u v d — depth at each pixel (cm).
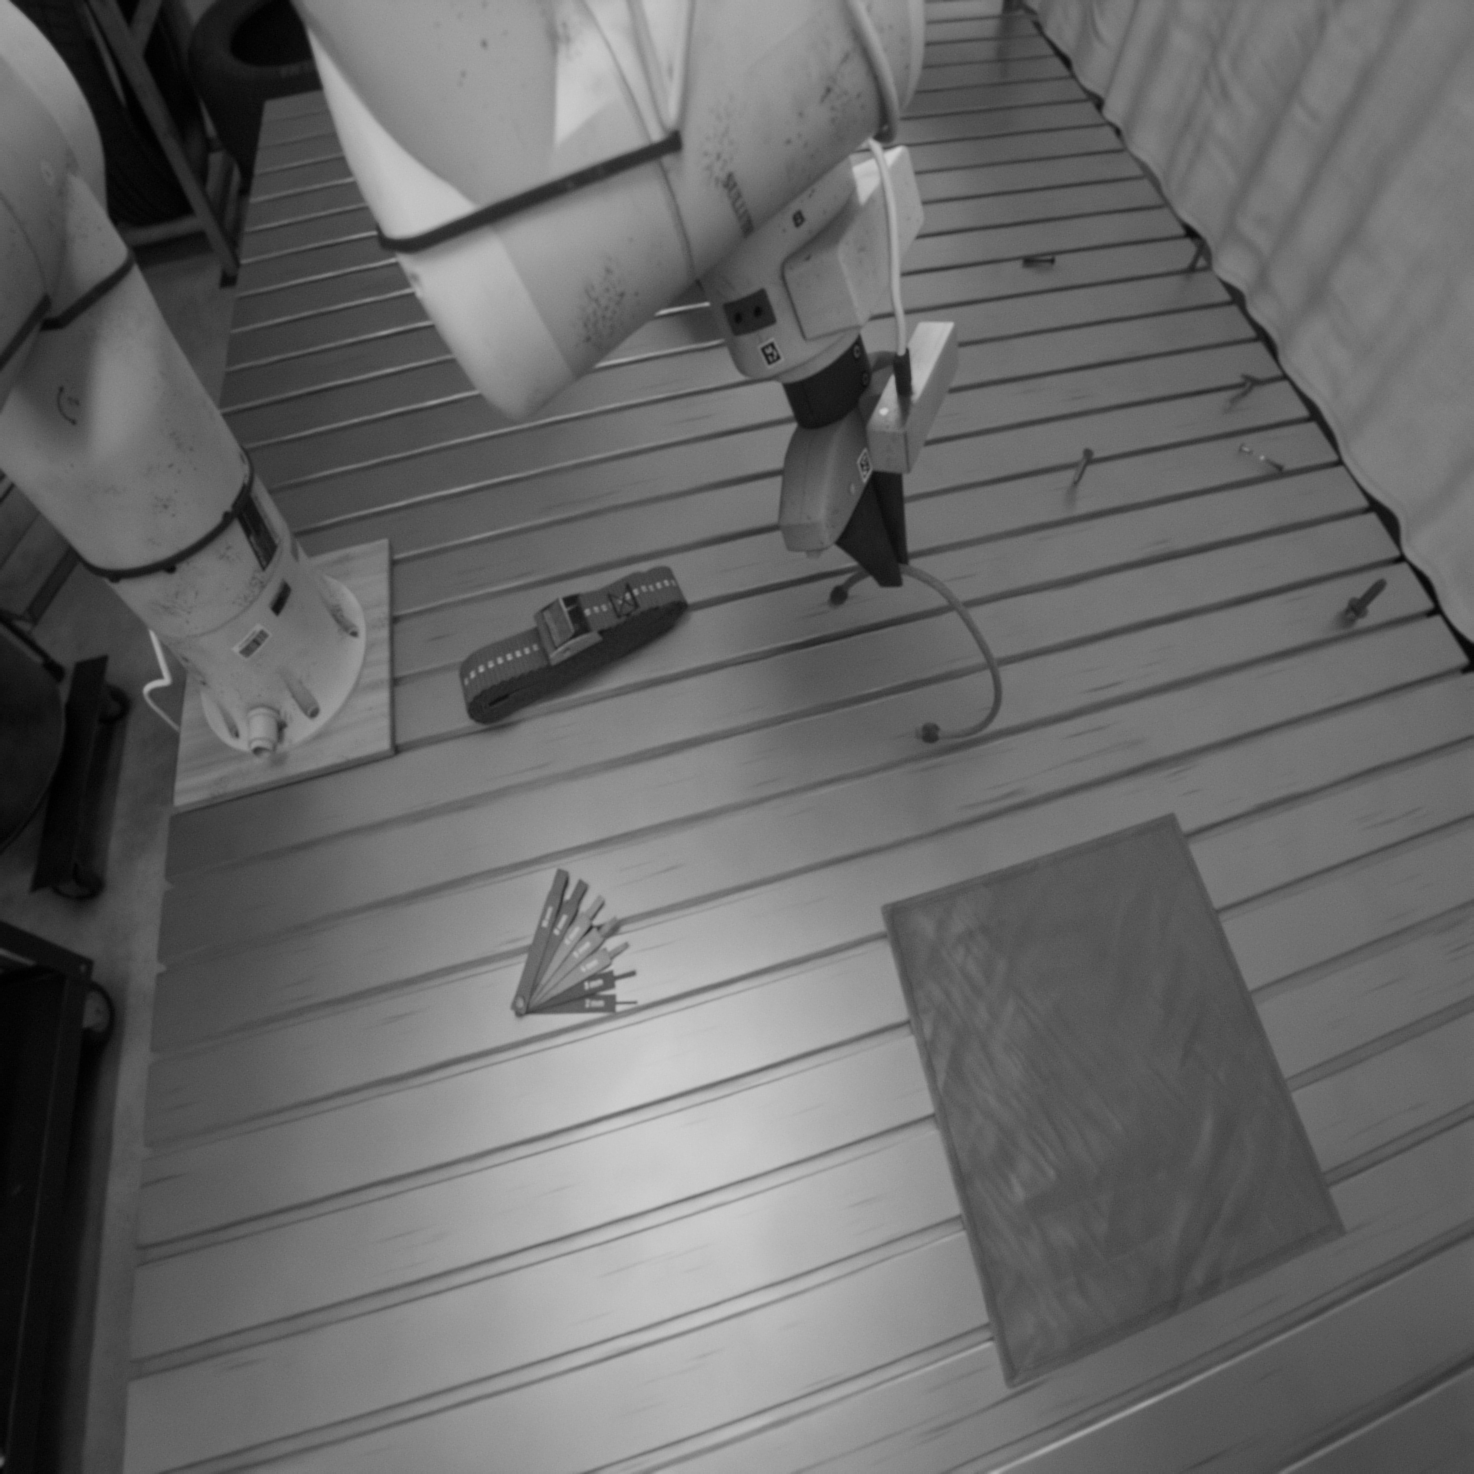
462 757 64.2
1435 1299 49.1
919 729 64.5
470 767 63.8
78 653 151.0
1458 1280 49.6
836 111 26.3
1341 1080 54.9
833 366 41.9
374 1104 53.3
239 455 50.9
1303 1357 47.8
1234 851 62.1
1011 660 70.1
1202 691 68.2
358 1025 55.4
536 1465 45.2
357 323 85.7
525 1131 52.9
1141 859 61.6
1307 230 80.4
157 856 134.2
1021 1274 49.8
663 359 83.6
